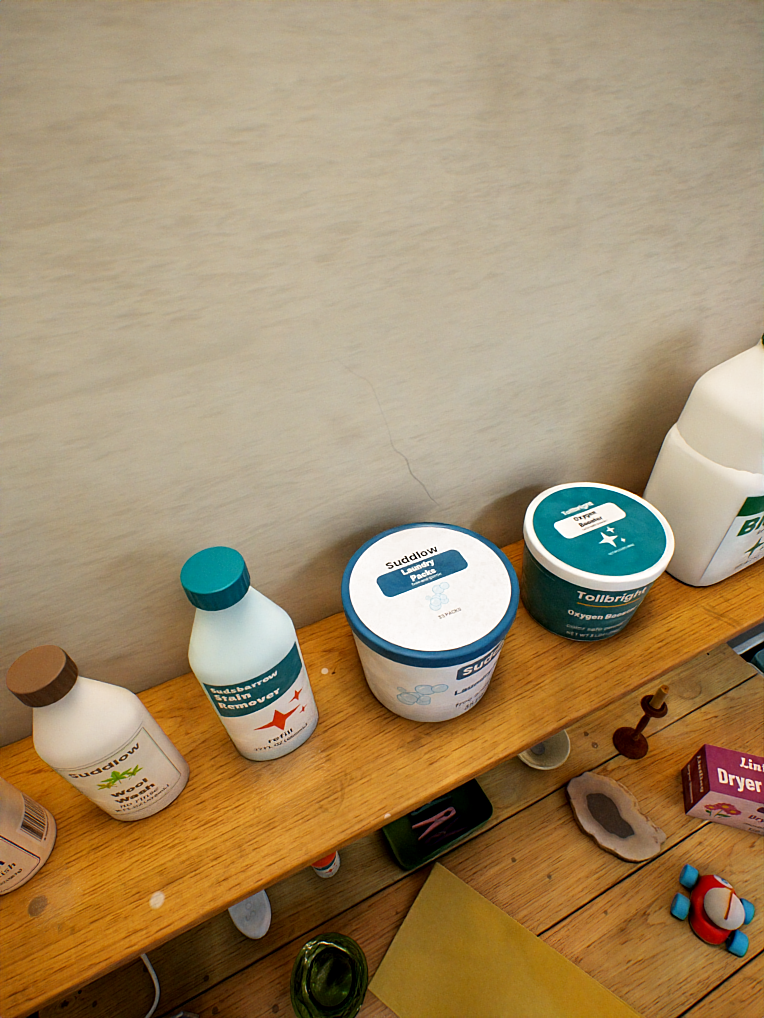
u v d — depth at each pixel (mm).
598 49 344
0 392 318
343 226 344
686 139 414
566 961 706
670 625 571
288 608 559
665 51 363
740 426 483
